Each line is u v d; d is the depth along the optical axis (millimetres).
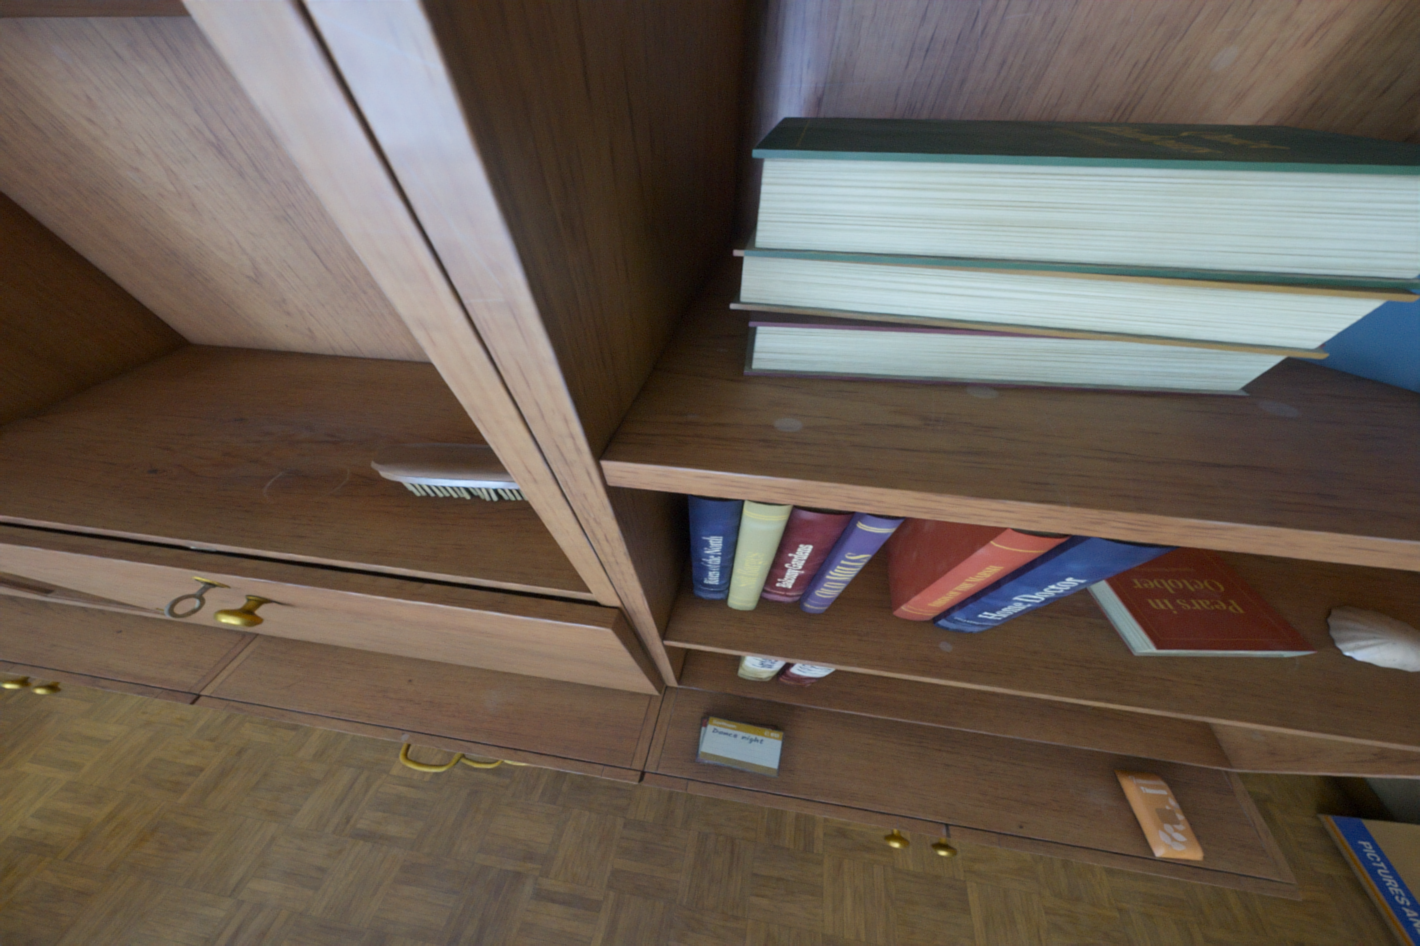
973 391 186
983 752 614
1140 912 957
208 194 387
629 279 150
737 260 309
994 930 936
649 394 184
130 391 485
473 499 368
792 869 1006
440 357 116
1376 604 433
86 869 1001
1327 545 135
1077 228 135
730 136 271
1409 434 166
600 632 309
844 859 1019
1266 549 142
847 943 922
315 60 65
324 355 546
